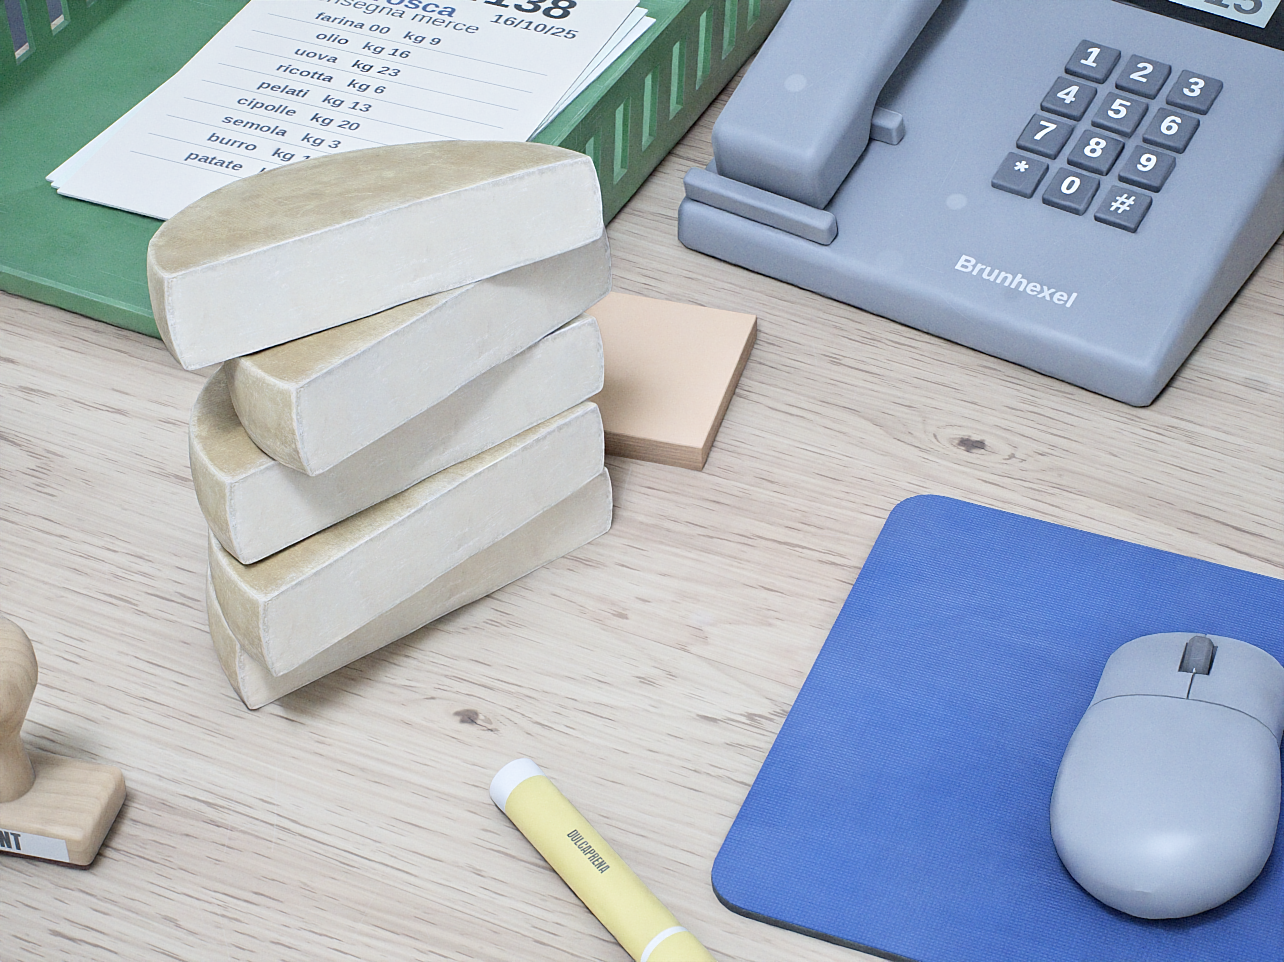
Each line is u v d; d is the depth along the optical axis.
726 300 1.002
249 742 0.834
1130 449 0.937
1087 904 0.779
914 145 1.014
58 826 0.786
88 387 0.965
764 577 0.889
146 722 0.841
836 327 0.989
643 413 0.937
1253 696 0.794
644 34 1.134
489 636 0.869
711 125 1.089
